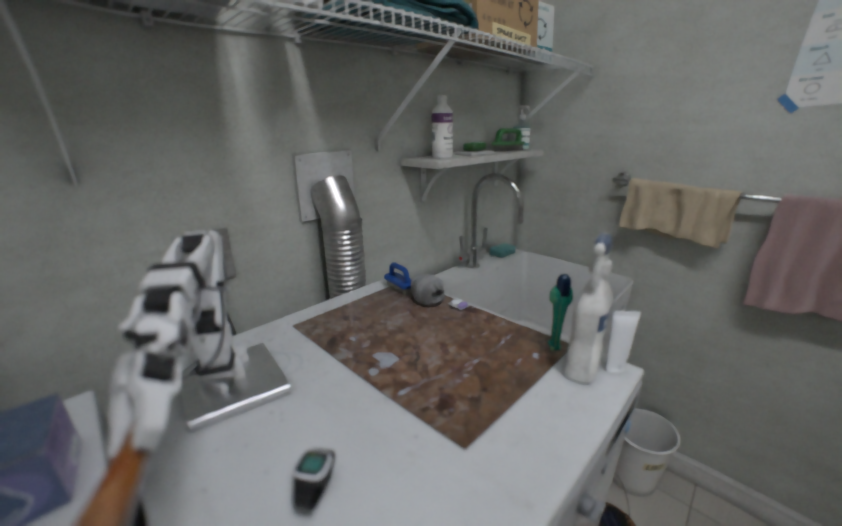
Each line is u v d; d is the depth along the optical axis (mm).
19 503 380
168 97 674
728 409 1272
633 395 606
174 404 558
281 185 892
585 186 1460
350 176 1023
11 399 613
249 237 863
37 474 382
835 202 910
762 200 1013
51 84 561
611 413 537
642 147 1271
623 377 615
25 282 590
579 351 592
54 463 393
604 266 560
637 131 1268
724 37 1029
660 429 1429
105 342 688
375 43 982
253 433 508
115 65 607
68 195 602
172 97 679
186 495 413
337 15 573
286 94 844
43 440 389
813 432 1122
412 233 1262
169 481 430
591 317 562
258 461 463
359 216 963
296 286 987
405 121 1126
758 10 970
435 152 1129
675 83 1144
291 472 449
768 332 1135
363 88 991
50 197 587
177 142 705
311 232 984
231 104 762
